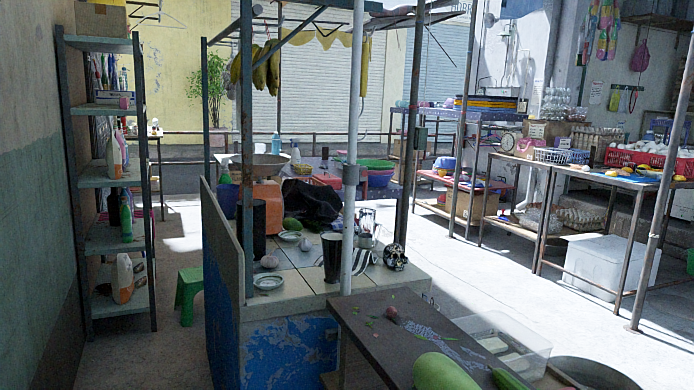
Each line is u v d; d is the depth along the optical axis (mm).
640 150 3226
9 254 1255
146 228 2305
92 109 2095
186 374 2104
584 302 3065
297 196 1994
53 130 1881
